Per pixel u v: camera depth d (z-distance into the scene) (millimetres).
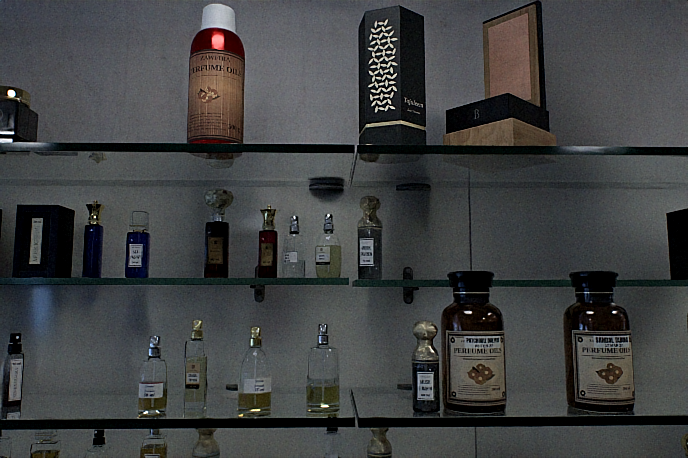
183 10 1076
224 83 820
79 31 1065
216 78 817
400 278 1023
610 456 997
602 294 803
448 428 995
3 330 992
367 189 1041
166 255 1016
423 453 988
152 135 1046
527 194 1048
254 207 1030
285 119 1057
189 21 1074
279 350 1002
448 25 1088
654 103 1082
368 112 833
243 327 1005
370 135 829
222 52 824
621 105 1079
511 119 814
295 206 1033
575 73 1084
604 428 1003
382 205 1038
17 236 913
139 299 1005
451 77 1076
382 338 1010
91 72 1056
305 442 985
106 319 999
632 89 1084
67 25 1066
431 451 989
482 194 1046
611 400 767
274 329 1006
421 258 1029
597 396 772
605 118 1075
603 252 1040
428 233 1034
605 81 1084
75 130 1042
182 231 1021
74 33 1064
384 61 833
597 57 1089
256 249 1022
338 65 1072
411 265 1026
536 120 878
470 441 993
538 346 1016
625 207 1051
